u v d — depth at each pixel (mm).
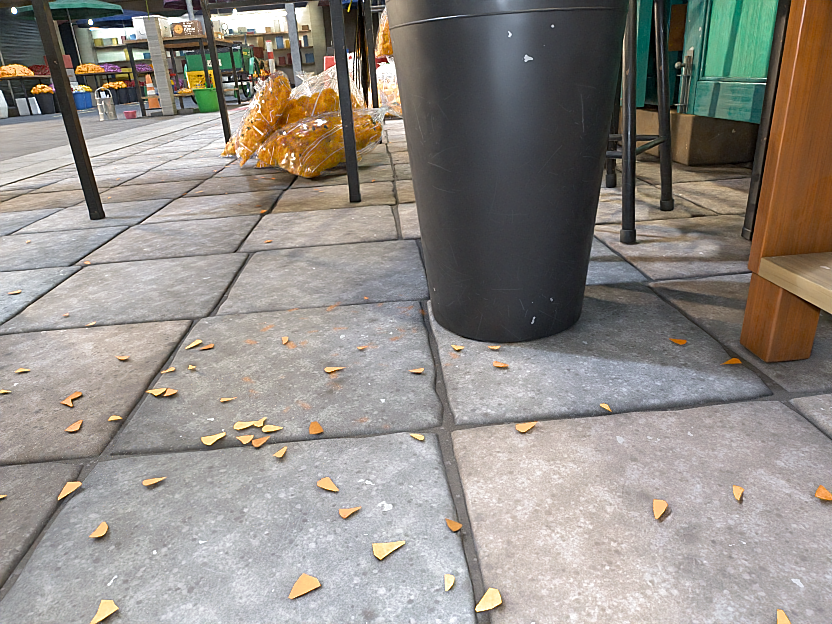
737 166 1477
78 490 444
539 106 510
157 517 410
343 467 449
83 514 418
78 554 381
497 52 490
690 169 1477
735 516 375
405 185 1515
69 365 648
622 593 327
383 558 362
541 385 543
